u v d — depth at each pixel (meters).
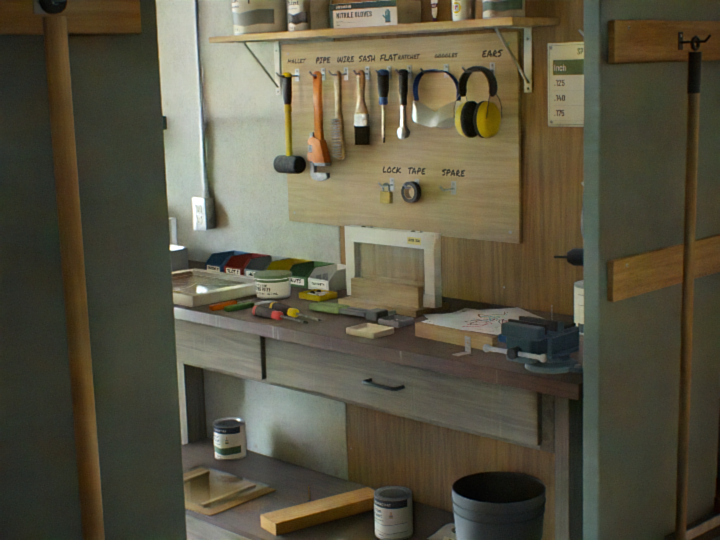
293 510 3.532
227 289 3.557
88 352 1.504
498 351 2.581
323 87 3.730
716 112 2.715
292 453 4.108
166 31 4.267
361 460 3.868
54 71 1.439
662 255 2.565
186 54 4.206
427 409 2.872
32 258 1.509
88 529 1.534
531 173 3.233
